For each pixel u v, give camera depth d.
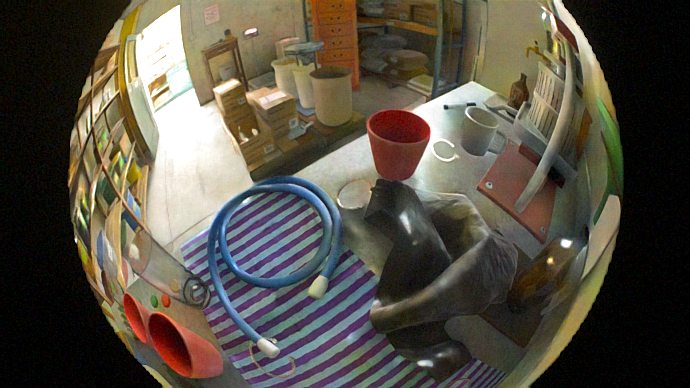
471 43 1.904
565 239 0.128
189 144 2.093
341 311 0.243
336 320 0.235
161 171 1.803
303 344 0.210
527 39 0.511
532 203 0.313
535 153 0.252
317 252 0.292
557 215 0.291
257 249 0.309
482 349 0.168
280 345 0.207
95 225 0.430
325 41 2.076
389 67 2.496
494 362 0.138
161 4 0.947
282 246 0.314
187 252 0.293
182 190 1.580
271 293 0.261
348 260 0.295
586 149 0.294
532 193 0.264
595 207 0.147
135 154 1.981
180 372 0.068
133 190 1.388
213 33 2.241
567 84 0.122
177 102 3.366
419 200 0.328
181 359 0.118
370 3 2.042
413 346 0.197
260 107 1.652
